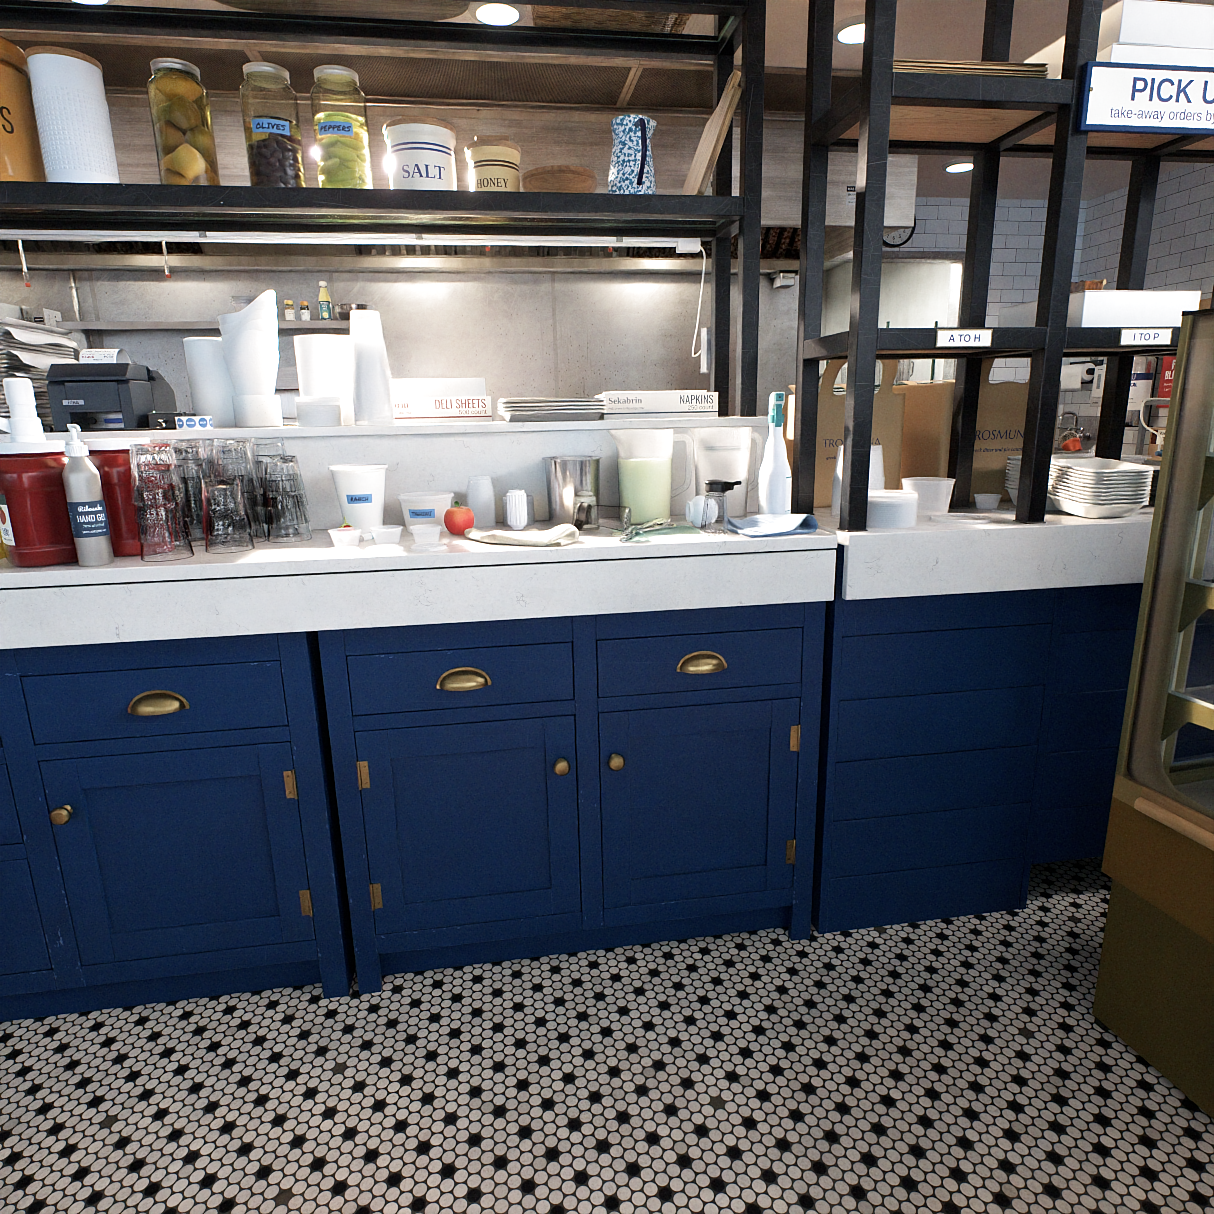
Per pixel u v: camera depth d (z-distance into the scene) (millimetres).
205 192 1548
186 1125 1323
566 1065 1429
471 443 1724
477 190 1713
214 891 1521
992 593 1634
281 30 1688
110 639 1340
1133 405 4411
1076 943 1723
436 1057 1452
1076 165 1436
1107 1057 1422
